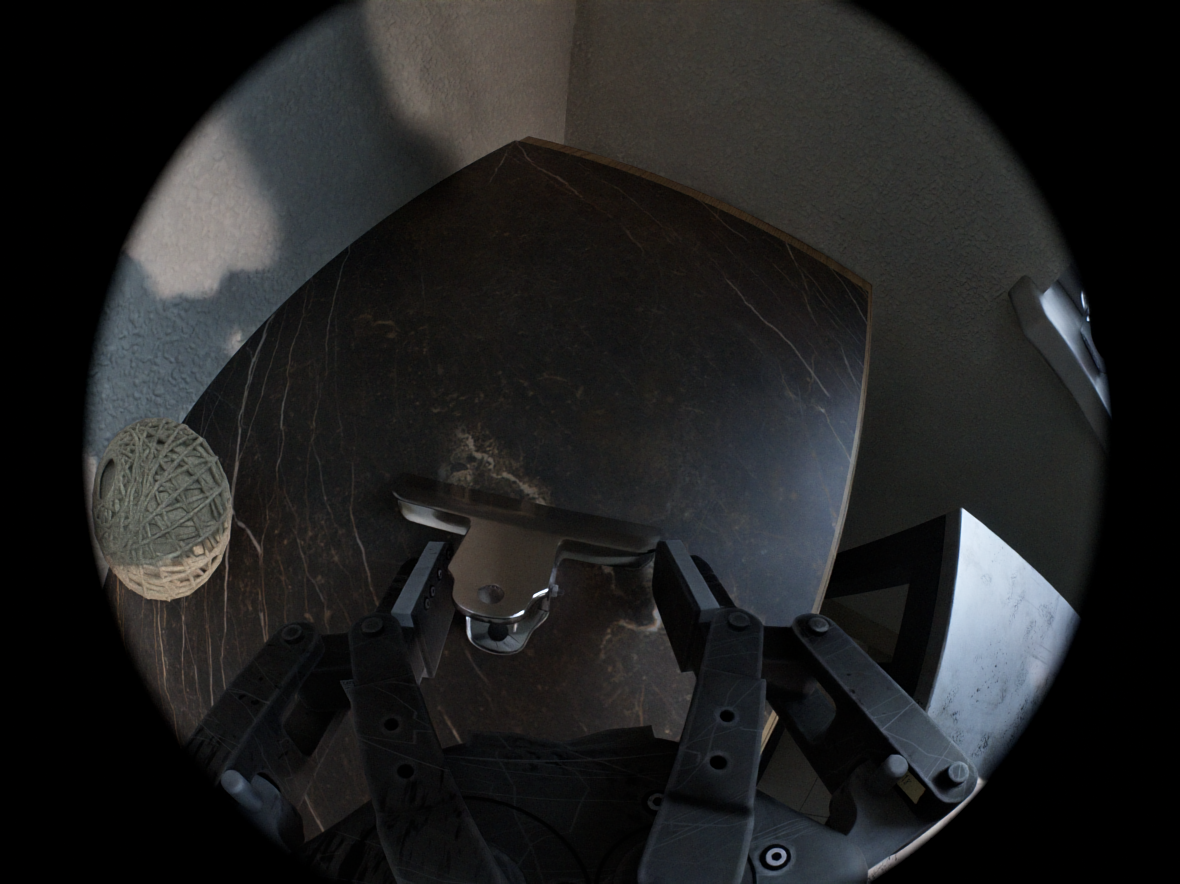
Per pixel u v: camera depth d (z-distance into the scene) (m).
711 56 0.191
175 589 0.076
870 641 0.939
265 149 0.102
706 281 0.197
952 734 0.127
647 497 0.142
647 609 0.125
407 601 0.082
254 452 0.130
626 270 0.193
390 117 0.152
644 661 0.117
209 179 0.085
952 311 0.243
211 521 0.091
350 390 0.147
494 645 0.114
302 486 0.127
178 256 0.091
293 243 0.151
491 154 0.242
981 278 0.202
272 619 0.105
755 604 0.129
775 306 0.196
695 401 0.162
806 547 0.140
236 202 0.106
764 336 0.184
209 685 0.086
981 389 0.271
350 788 0.084
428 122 0.177
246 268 0.132
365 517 0.126
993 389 0.261
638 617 0.123
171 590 0.074
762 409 0.165
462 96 0.183
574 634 0.119
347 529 0.124
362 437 0.139
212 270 0.113
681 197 0.235
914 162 0.175
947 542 0.192
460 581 0.094
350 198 0.167
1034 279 0.163
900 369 0.322
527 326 0.170
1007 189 0.134
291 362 0.150
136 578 0.061
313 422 0.139
